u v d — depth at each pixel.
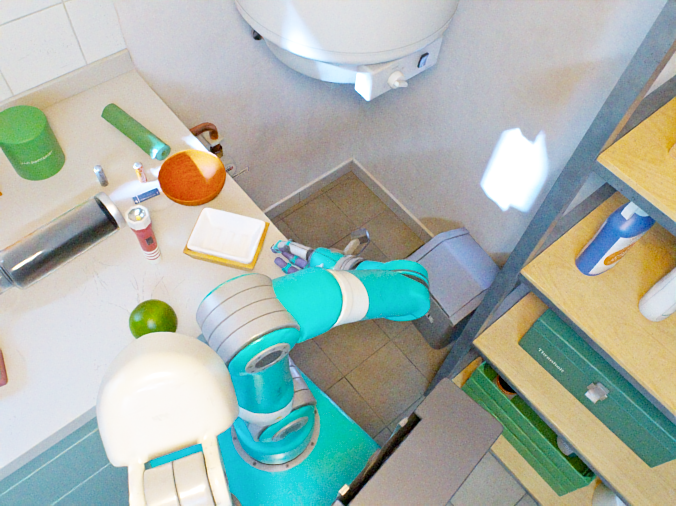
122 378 0.350
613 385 1.232
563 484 1.561
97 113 1.207
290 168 2.036
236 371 0.591
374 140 2.091
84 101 1.222
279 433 0.830
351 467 0.982
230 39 1.431
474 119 1.622
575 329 1.092
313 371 1.885
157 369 0.352
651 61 0.701
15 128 1.032
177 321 0.980
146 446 0.354
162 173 1.086
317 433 1.005
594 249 1.067
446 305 1.726
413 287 0.777
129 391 0.347
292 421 0.832
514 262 1.125
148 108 1.225
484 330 1.443
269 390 0.702
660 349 1.054
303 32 1.025
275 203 2.134
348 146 2.199
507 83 1.457
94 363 0.932
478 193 1.783
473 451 0.637
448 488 0.615
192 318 0.985
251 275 0.608
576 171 0.883
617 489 1.270
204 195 1.109
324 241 2.148
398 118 1.903
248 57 1.516
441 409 0.658
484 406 1.687
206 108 1.546
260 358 0.586
